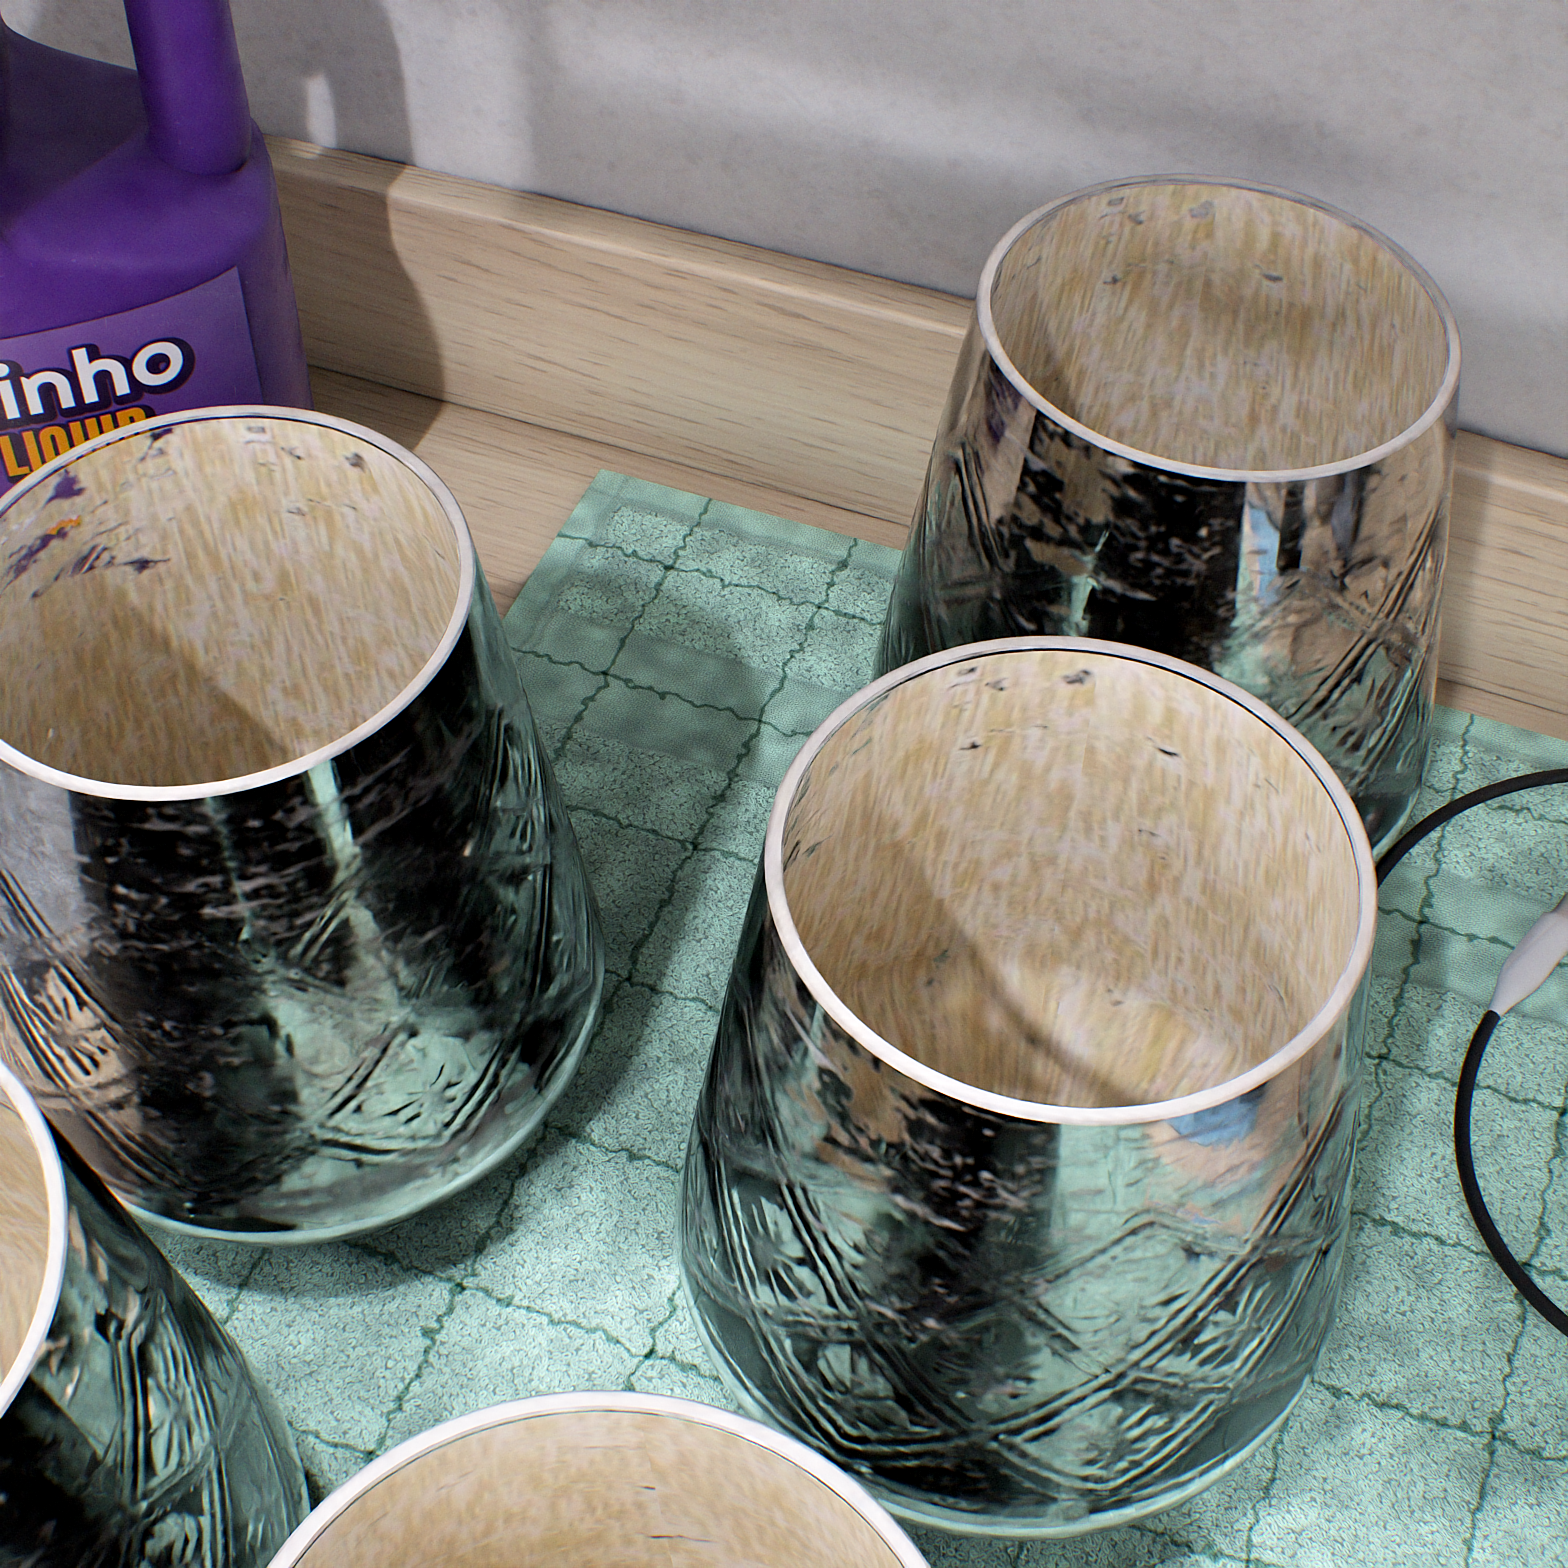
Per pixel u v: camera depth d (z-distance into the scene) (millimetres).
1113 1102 488
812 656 586
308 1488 442
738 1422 299
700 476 635
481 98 592
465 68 586
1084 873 452
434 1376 459
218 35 503
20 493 413
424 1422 452
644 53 562
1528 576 553
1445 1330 465
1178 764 408
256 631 485
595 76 573
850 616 595
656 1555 373
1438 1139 496
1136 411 541
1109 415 541
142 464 432
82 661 463
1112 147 532
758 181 579
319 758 372
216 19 500
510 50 577
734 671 583
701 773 562
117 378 523
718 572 605
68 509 428
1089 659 392
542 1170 490
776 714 574
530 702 576
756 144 570
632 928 531
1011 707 405
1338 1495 442
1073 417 539
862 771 402
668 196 593
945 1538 437
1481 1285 472
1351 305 486
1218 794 407
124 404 529
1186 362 525
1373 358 491
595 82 574
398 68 594
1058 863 450
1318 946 404
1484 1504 440
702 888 539
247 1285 471
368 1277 473
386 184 606
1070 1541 437
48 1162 323
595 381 626
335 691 506
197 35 499
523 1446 311
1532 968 515
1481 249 513
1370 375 495
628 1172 490
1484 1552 434
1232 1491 443
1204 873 431
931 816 431
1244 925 433
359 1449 448
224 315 527
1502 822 553
